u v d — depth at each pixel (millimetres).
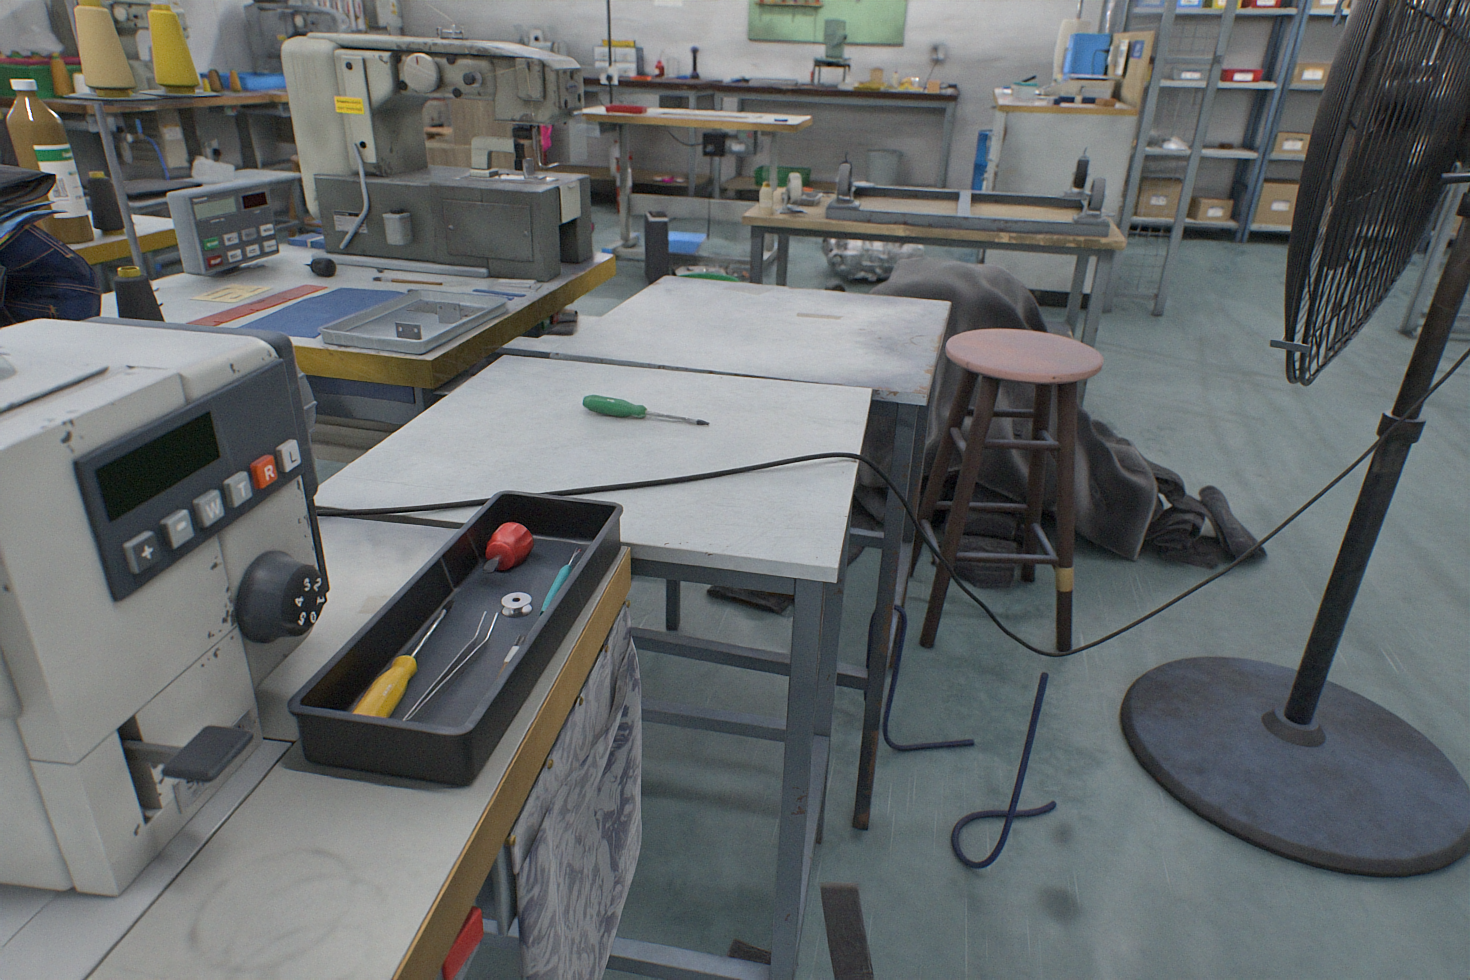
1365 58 1039
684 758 1680
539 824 636
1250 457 3015
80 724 436
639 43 7065
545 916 624
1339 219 1121
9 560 393
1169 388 3605
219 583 519
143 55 5187
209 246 1530
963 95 6734
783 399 1172
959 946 1353
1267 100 6365
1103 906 1426
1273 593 2263
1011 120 4381
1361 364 3946
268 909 467
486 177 1672
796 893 984
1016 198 3531
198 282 1543
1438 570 2393
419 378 1247
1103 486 2399
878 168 6553
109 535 436
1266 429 3242
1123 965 1338
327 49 1571
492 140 1652
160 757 466
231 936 453
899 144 6956
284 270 1639
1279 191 6201
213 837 507
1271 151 6157
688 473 964
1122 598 2219
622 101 6500
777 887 985
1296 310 1214
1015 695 1874
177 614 490
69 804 448
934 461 2112
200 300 1448
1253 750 1677
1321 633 1619
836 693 1860
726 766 1665
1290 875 1495
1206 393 3564
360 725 530
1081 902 1431
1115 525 2375
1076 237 2948
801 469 982
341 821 518
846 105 6926
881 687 1420
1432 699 1916
